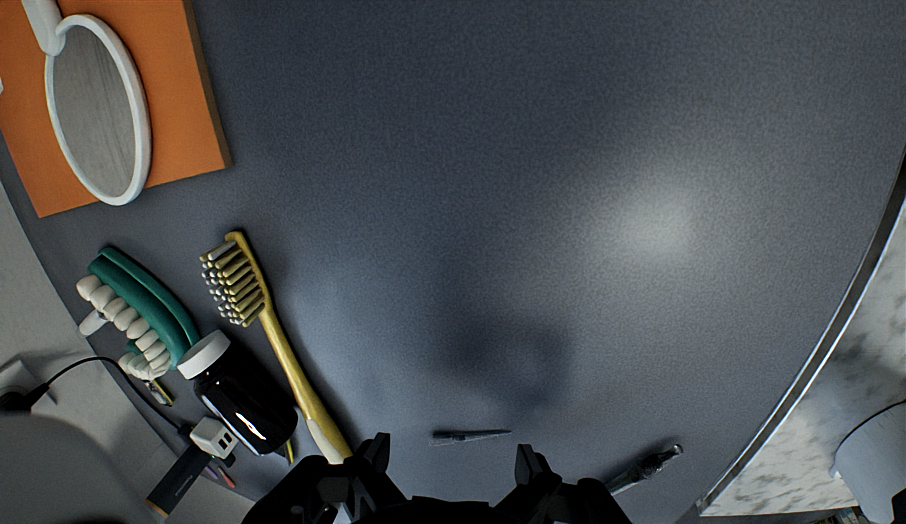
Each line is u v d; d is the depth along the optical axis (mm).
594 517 107
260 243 170
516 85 107
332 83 121
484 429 198
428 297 159
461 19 100
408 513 98
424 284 156
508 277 144
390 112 122
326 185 144
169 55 123
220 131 141
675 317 132
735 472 336
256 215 162
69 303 316
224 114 139
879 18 58
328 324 186
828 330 230
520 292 146
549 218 127
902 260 168
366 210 145
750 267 112
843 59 69
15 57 147
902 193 153
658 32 86
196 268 197
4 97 170
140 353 235
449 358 175
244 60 124
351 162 136
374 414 219
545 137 113
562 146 113
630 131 104
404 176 133
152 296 207
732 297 120
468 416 195
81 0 117
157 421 411
